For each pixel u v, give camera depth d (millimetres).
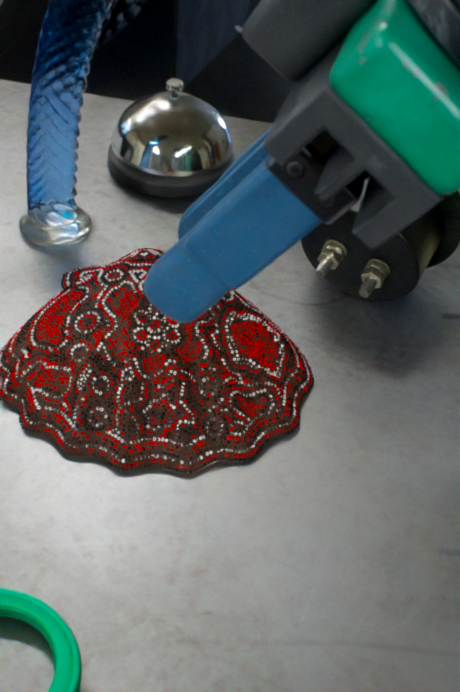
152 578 347
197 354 406
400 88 165
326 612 342
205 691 313
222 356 409
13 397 409
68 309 421
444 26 169
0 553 350
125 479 383
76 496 374
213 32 2482
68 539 357
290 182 202
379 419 424
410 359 460
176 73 2304
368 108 169
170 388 395
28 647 321
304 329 471
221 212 215
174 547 359
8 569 345
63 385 401
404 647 333
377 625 339
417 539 372
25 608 320
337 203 202
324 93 170
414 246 444
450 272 523
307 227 210
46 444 395
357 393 437
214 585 347
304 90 184
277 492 385
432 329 480
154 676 316
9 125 615
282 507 379
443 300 501
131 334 405
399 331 477
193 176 555
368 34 164
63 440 390
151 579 346
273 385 413
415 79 164
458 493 393
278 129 178
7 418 405
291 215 209
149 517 369
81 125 623
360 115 172
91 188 561
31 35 2328
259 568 354
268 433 406
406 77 164
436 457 408
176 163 544
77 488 378
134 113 553
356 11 184
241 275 225
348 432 416
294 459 400
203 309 238
